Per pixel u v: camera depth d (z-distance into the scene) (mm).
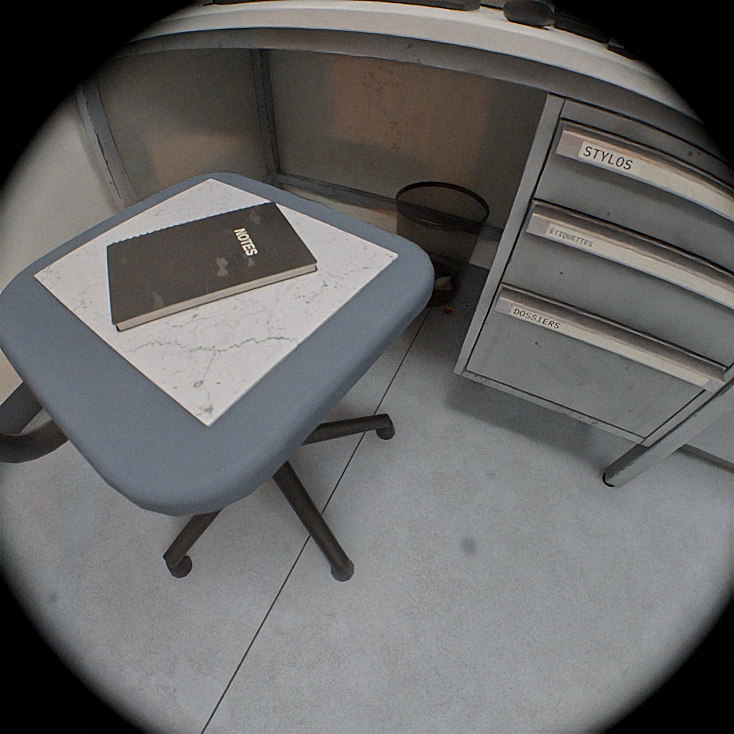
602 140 347
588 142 349
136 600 623
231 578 663
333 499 767
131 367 307
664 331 492
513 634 627
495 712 549
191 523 639
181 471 255
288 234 412
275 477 685
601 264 467
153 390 294
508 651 610
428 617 642
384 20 335
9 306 348
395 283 391
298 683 568
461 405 927
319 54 965
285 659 589
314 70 1006
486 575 690
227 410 287
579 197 420
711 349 474
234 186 509
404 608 650
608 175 387
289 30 402
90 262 390
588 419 687
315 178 1295
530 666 594
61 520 695
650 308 478
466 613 648
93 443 263
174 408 285
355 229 450
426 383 963
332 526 734
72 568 641
